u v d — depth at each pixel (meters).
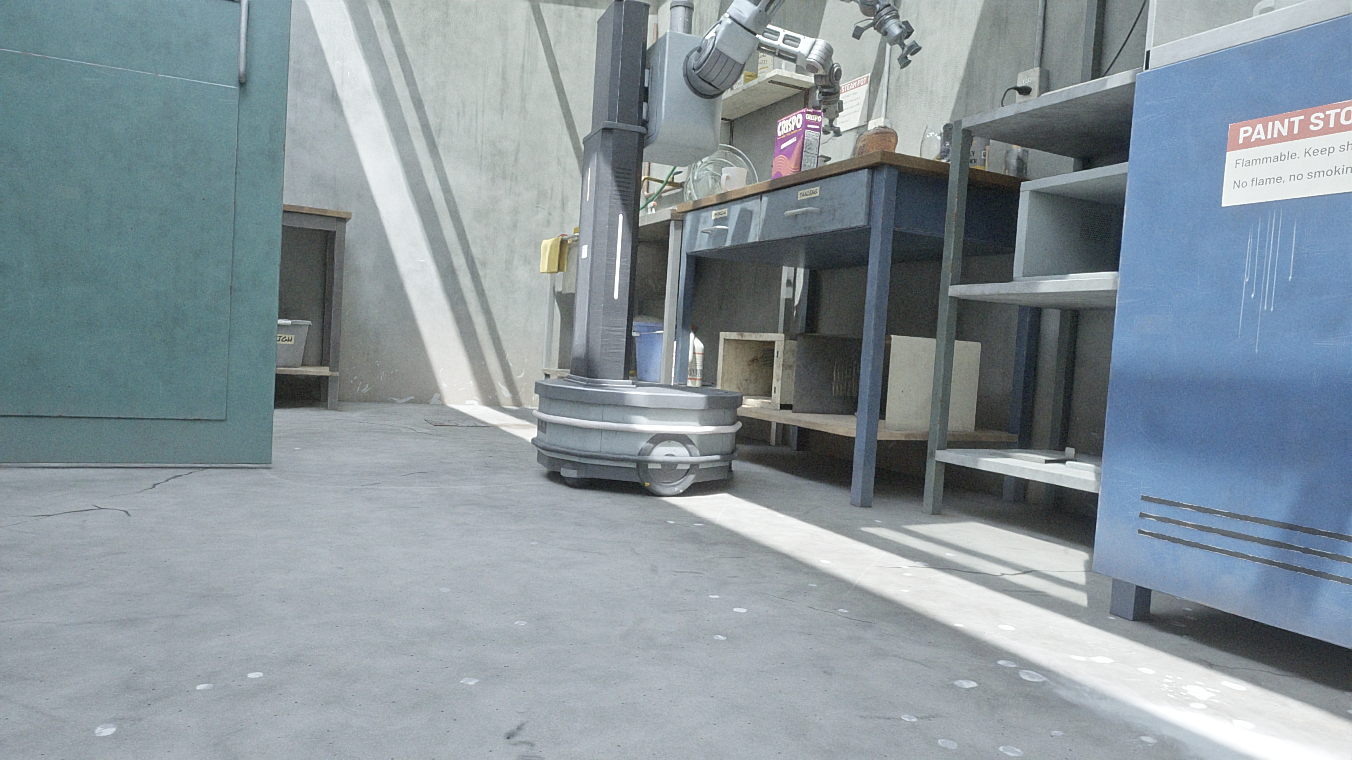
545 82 4.558
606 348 2.189
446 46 4.325
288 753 0.735
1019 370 2.382
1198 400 1.184
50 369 1.949
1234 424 1.139
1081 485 1.732
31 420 1.944
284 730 0.776
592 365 2.193
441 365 4.425
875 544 1.728
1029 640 1.176
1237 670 1.108
